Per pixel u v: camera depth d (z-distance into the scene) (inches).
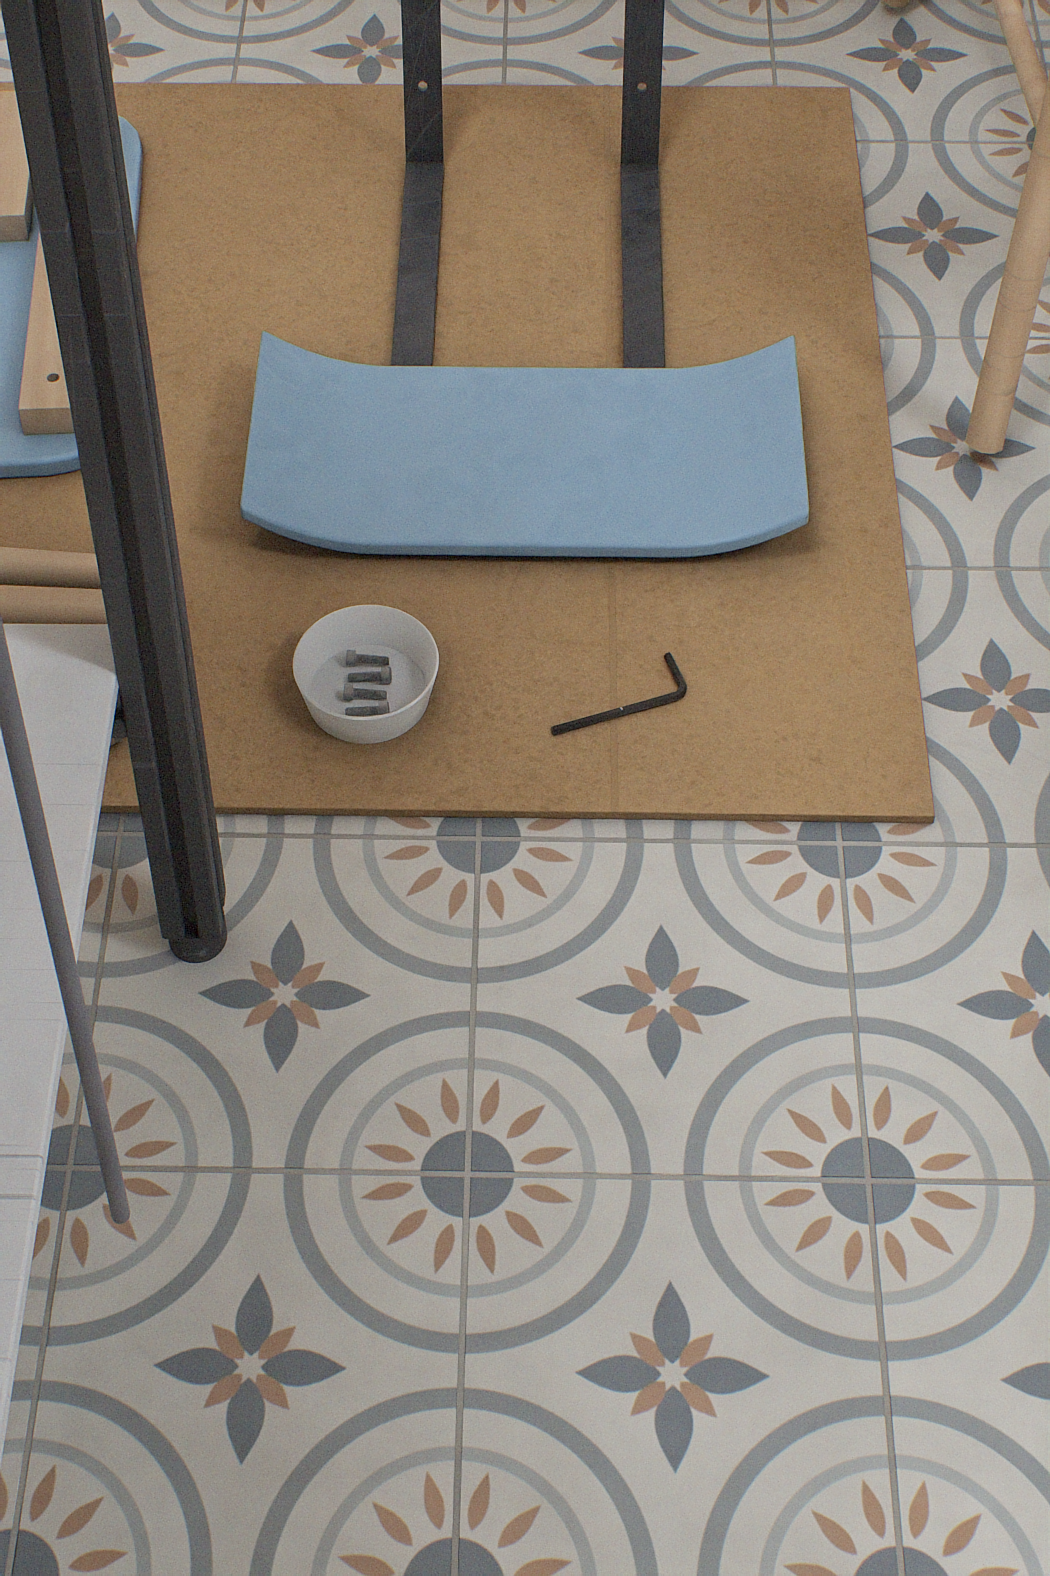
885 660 61.28
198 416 67.22
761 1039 54.53
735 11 79.70
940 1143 52.80
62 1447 48.59
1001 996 55.20
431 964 55.90
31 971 44.56
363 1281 50.84
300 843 58.15
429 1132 53.09
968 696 60.88
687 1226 51.58
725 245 71.68
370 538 63.02
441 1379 49.43
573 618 62.29
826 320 69.52
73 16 38.36
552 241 71.87
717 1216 51.73
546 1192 52.13
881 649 61.52
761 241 71.78
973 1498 47.75
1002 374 63.99
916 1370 49.46
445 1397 49.19
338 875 57.54
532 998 55.28
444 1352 49.81
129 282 42.49
